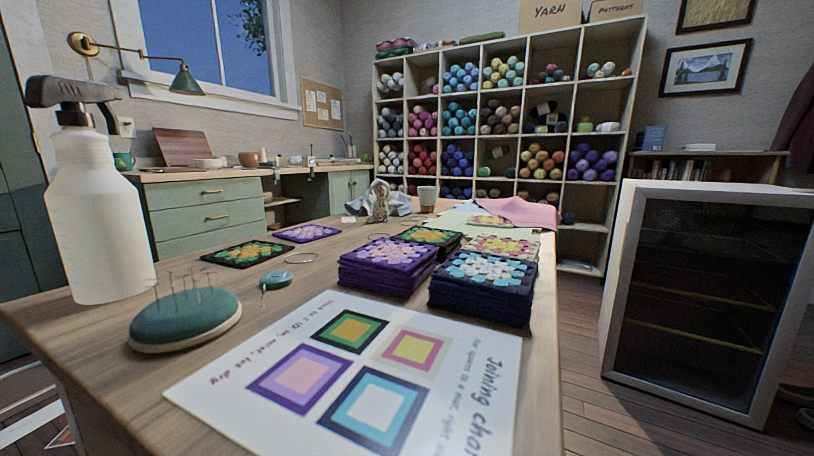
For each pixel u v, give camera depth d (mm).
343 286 445
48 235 1392
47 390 1159
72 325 340
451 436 206
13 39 1245
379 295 417
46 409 1082
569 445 956
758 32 1777
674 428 1018
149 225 1303
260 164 1834
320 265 530
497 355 290
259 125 2345
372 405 231
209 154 1876
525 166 2509
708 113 1948
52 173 1382
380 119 2694
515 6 2329
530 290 352
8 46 1247
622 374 1198
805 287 877
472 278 375
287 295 416
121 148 1609
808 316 1742
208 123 1999
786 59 1748
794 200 856
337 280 467
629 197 1147
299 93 2673
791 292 895
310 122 2816
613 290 1210
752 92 1838
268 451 195
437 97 2426
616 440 974
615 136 2131
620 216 1332
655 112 2070
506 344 307
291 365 275
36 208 1350
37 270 1372
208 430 211
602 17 1854
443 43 2293
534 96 2370
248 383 253
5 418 1038
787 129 1732
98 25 1480
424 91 2784
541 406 232
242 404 232
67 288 435
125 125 1548
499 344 307
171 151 1692
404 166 2658
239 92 2236
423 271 455
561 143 2350
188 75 1586
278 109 2469
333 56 3019
